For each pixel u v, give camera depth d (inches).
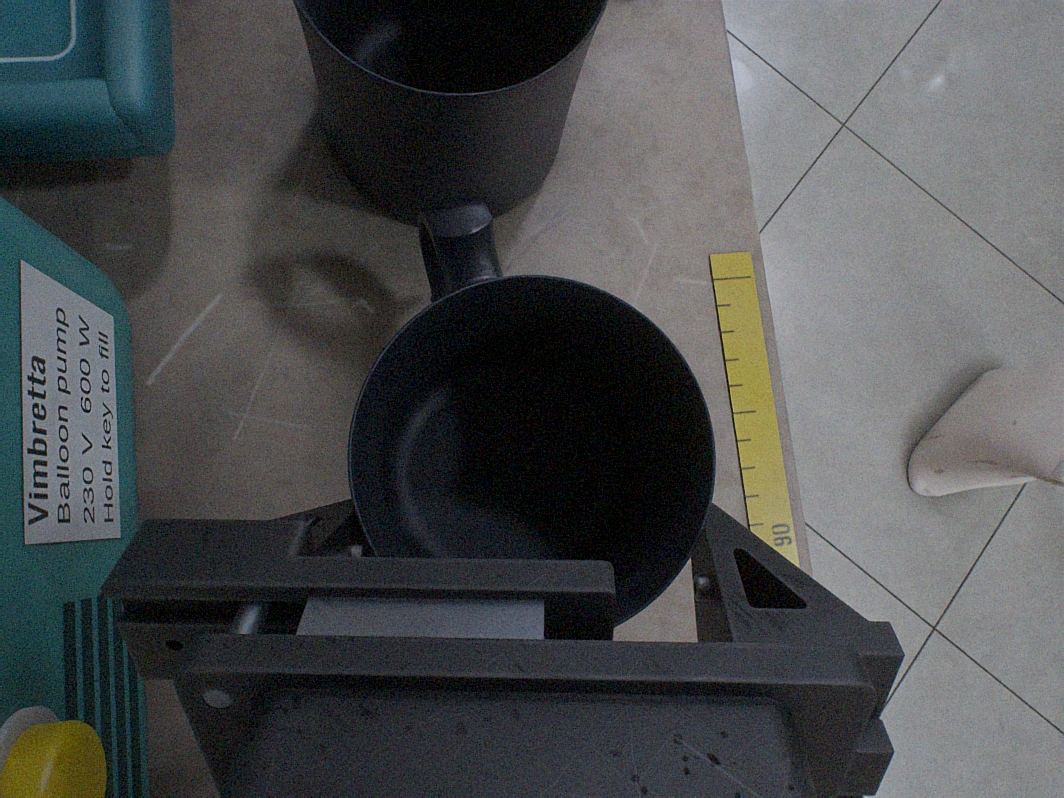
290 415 10.19
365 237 10.68
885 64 53.23
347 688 4.56
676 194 11.32
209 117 10.69
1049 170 53.43
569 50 9.63
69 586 7.00
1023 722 47.09
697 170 11.41
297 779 4.11
